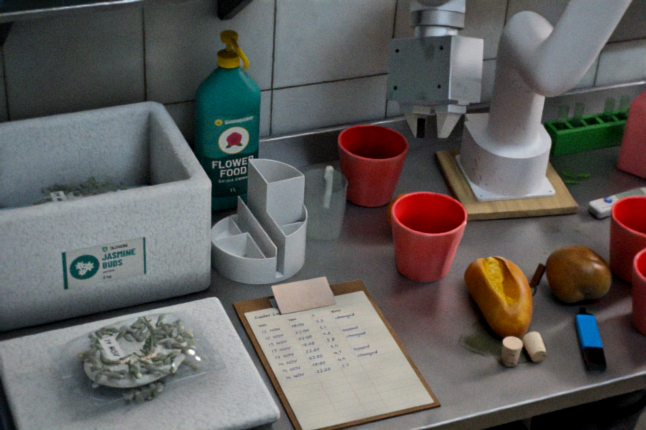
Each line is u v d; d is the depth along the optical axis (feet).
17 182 5.777
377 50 6.438
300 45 6.243
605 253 6.115
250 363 5.133
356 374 5.247
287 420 5.015
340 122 6.602
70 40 5.751
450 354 5.415
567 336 5.567
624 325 5.657
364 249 6.017
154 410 4.869
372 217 6.248
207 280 5.636
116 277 5.412
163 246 5.423
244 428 4.880
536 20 5.970
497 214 6.285
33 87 5.810
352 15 6.262
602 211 6.332
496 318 5.469
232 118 5.918
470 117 6.545
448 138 6.883
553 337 5.555
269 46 6.177
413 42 5.786
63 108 5.930
